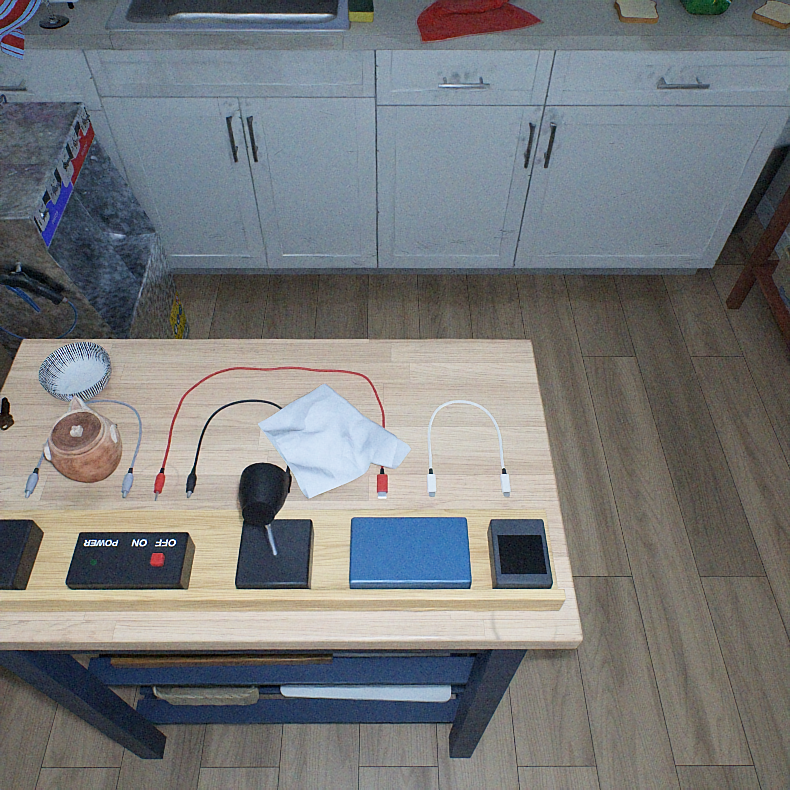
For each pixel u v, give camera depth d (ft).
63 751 5.213
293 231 7.502
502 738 5.278
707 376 7.427
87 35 5.791
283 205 7.229
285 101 6.285
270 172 6.910
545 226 7.460
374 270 8.312
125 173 6.895
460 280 8.307
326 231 7.504
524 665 5.605
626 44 5.865
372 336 7.757
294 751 5.219
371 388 3.579
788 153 8.411
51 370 3.542
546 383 7.361
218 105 6.314
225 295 8.139
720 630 5.782
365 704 5.022
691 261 7.830
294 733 5.294
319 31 5.833
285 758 5.190
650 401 7.222
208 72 6.094
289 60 5.985
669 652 5.672
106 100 6.271
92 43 5.844
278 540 2.879
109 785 5.079
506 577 2.785
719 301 8.109
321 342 3.769
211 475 3.262
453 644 2.841
